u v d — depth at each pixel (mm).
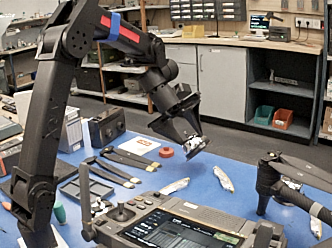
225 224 447
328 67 2329
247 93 2519
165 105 658
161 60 638
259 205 510
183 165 731
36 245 433
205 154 776
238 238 403
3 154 730
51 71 414
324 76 2041
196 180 661
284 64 2642
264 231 245
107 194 621
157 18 3511
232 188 601
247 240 397
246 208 545
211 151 2399
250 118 2698
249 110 2630
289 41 2422
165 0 3323
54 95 423
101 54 3686
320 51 1930
